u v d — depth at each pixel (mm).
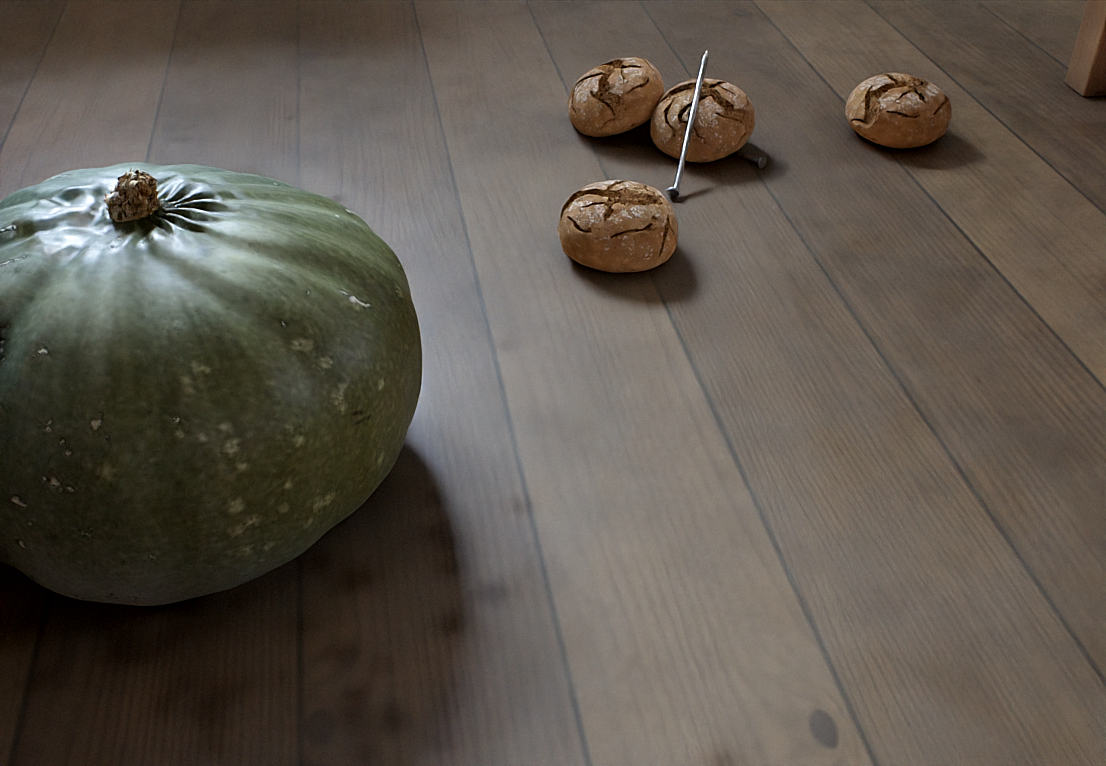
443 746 578
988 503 722
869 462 752
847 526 705
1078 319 887
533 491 728
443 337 861
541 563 678
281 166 1080
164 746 577
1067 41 1349
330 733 584
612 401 801
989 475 743
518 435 771
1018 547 692
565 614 647
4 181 1051
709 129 1062
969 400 805
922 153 1112
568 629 639
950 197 1042
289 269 623
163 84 1228
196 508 580
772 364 837
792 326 876
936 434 776
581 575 671
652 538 696
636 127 1153
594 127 1106
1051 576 674
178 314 582
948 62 1295
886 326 877
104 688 605
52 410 560
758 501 722
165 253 606
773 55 1307
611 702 600
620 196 929
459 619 644
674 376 825
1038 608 654
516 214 1010
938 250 967
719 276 932
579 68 1272
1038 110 1194
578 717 593
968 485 736
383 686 607
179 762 570
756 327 875
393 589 661
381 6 1423
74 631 635
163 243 609
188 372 571
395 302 667
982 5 1443
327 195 1035
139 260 601
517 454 756
